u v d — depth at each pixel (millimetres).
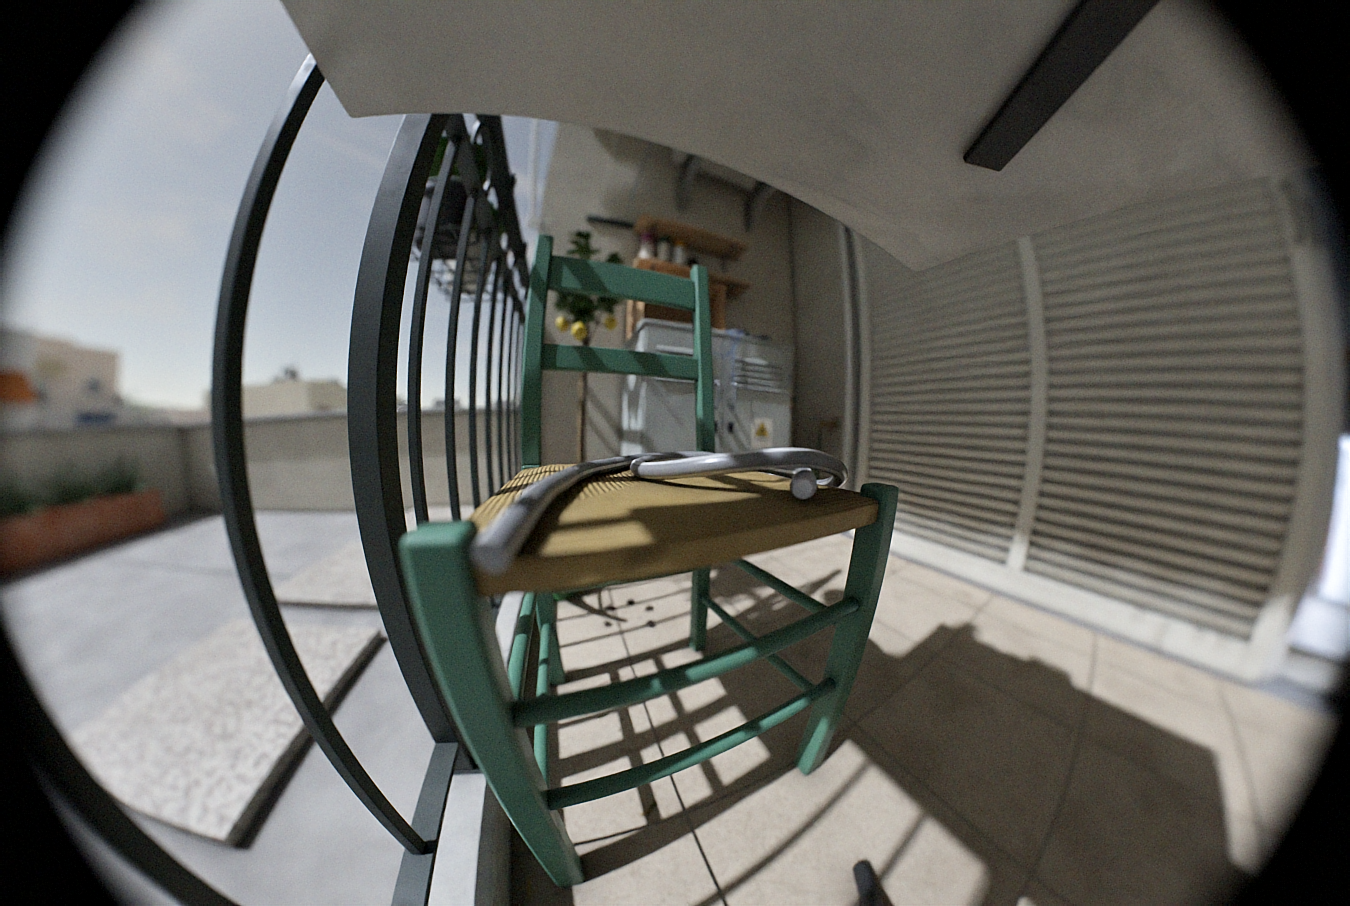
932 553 909
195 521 643
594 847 205
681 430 1094
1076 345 445
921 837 170
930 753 281
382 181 143
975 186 116
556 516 169
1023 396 610
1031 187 94
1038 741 218
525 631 263
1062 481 514
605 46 72
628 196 1295
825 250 1451
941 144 98
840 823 219
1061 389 498
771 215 1627
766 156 143
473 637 114
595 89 96
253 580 69
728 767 325
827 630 646
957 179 118
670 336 1034
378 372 176
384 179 143
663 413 1061
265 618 71
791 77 85
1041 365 542
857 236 1104
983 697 345
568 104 103
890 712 379
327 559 698
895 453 1094
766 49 72
